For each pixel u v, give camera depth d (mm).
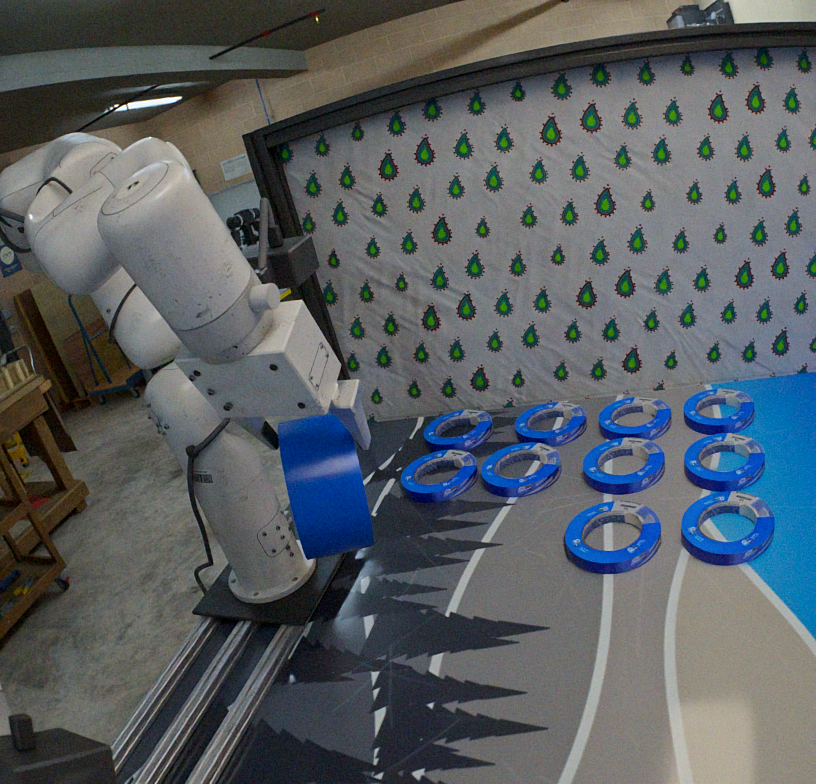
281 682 652
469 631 657
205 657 717
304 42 5779
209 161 7191
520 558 746
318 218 1063
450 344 1103
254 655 704
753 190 816
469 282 1039
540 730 508
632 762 441
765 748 396
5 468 2368
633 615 602
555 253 971
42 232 388
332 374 514
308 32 5347
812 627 488
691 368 985
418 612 709
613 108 832
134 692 1894
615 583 655
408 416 1199
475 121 907
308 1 4185
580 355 1039
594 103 837
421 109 921
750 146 785
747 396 881
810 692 424
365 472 1054
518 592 692
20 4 2068
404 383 1168
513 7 5416
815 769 352
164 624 2237
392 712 577
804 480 687
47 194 465
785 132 752
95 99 4781
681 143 823
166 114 7021
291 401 495
